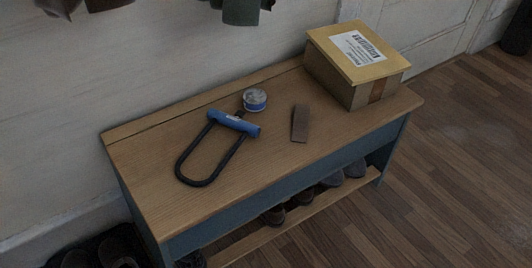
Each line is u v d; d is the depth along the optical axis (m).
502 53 2.170
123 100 1.109
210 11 1.078
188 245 1.046
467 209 1.514
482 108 1.882
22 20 0.834
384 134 1.286
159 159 1.053
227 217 1.065
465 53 2.159
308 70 1.291
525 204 1.532
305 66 1.298
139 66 1.066
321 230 1.448
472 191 1.569
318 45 1.193
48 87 0.962
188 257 1.165
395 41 1.723
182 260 1.176
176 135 1.110
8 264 1.258
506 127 1.802
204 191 0.988
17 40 0.854
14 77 0.901
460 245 1.416
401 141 1.738
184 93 1.219
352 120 1.158
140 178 1.012
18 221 1.182
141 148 1.078
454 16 1.867
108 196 1.316
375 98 1.193
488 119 1.834
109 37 0.966
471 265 1.367
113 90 1.070
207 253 1.383
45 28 0.870
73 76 0.979
